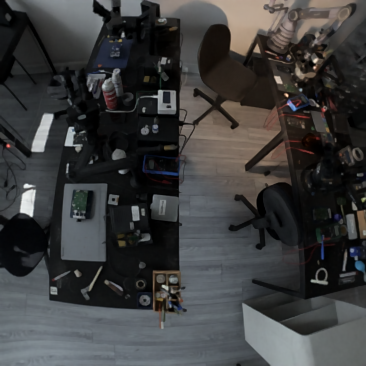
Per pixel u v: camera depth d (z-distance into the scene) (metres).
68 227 0.961
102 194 1.038
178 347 1.452
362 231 1.159
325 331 0.830
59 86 1.476
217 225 1.823
